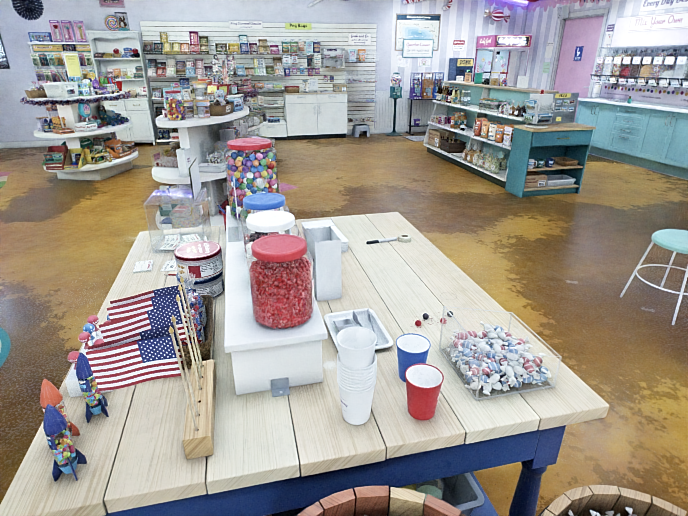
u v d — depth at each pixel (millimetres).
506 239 4050
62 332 2697
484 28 9324
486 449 1030
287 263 1008
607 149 7141
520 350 1077
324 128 8978
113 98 5878
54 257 3712
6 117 8049
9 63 7748
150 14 7927
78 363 904
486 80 6386
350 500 783
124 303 929
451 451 1005
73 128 5845
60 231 4269
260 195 1332
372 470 972
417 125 9531
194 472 832
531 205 4973
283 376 1030
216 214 4027
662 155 6224
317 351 1024
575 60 8299
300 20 8497
